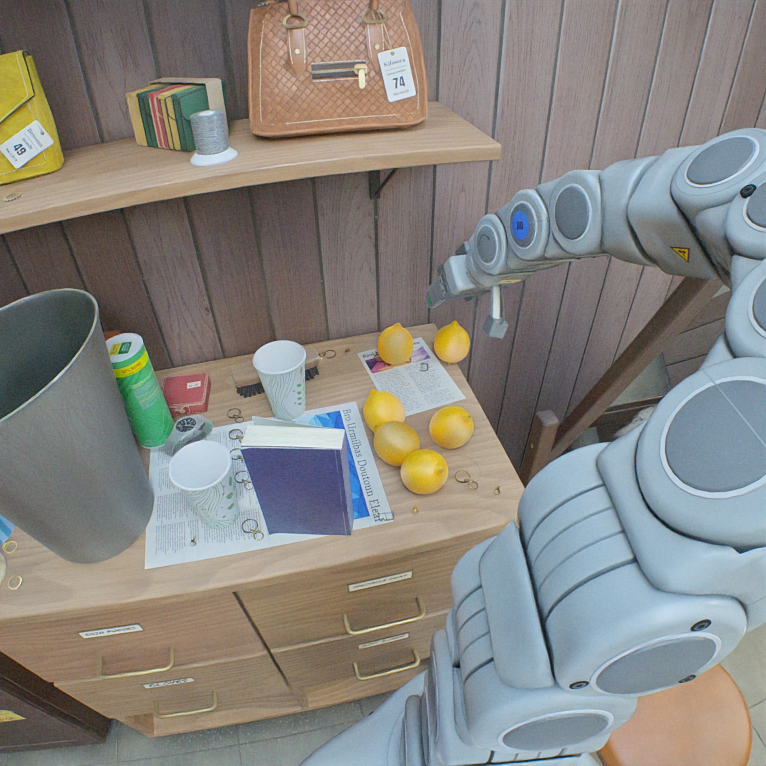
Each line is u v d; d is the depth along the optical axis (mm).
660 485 216
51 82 583
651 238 382
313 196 800
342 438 570
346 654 919
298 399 813
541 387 1248
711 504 192
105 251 762
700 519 192
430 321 1027
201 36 603
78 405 511
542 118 797
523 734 250
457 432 746
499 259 595
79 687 789
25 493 494
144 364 712
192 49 611
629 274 1073
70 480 529
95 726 1091
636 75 775
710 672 894
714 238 302
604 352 1221
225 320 907
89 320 606
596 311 1125
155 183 512
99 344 549
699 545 192
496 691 250
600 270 1046
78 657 709
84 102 613
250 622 750
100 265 775
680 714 839
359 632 768
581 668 210
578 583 227
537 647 231
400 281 947
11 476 469
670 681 223
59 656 696
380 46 540
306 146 577
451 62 706
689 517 197
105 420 564
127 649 721
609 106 804
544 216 502
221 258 828
